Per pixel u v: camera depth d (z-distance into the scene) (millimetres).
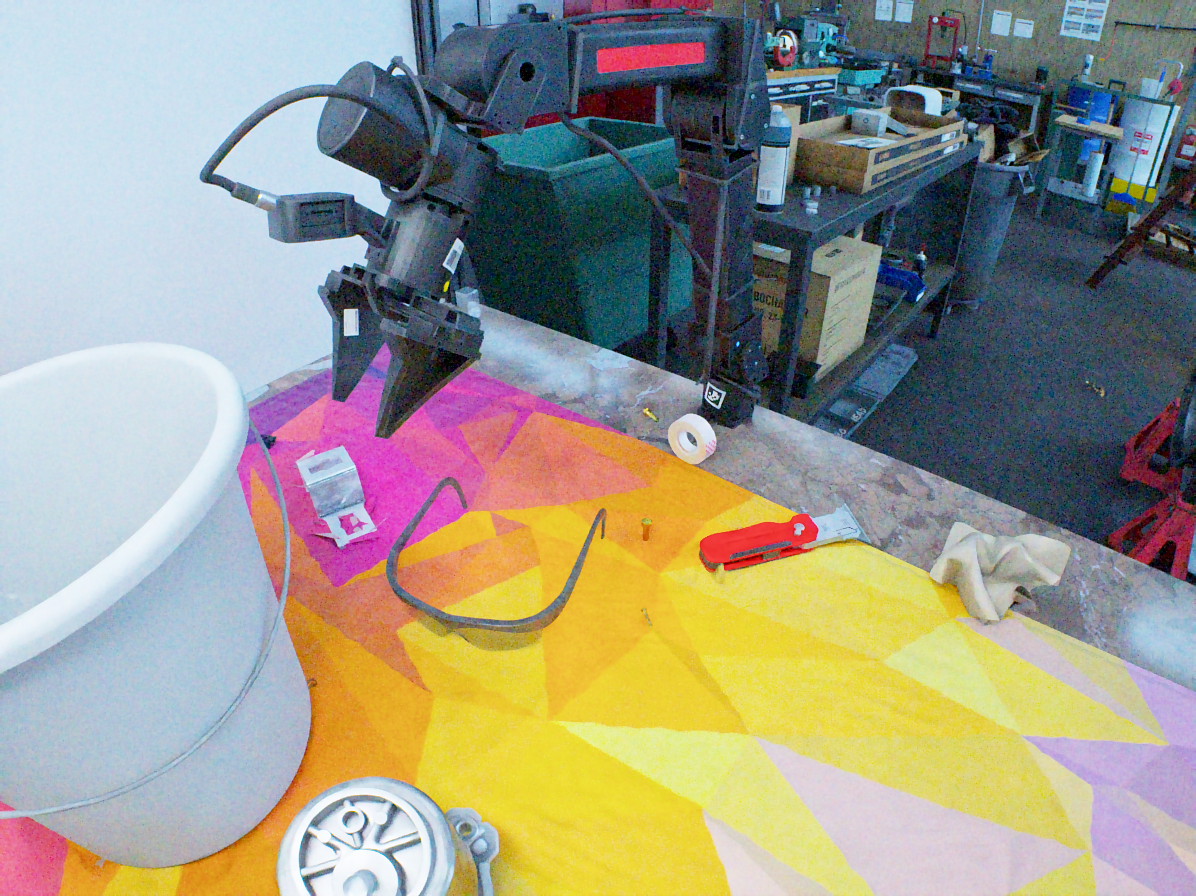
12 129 535
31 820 390
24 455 404
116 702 273
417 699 505
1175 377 2667
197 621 311
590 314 2258
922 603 570
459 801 433
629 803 434
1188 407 1762
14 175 554
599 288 2233
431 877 284
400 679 520
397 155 372
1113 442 2241
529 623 513
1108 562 594
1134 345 2932
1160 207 3062
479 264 2439
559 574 614
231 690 348
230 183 337
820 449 765
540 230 2064
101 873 363
